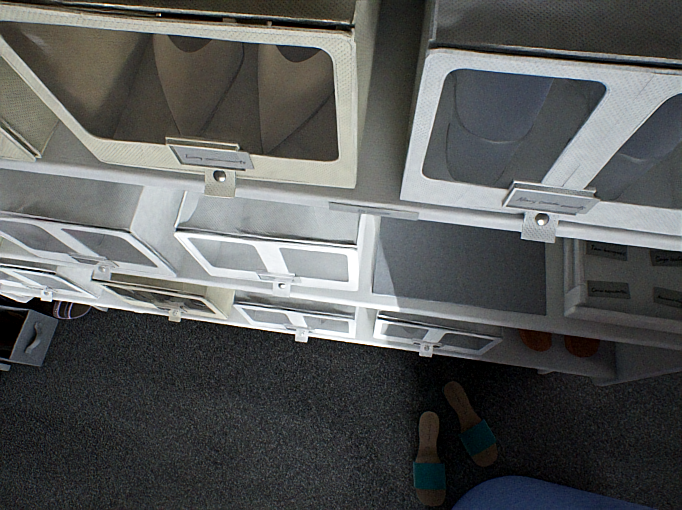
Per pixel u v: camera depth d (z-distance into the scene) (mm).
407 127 401
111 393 1336
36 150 388
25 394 1340
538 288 665
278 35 236
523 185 321
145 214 572
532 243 690
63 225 545
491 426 1281
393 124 403
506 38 231
